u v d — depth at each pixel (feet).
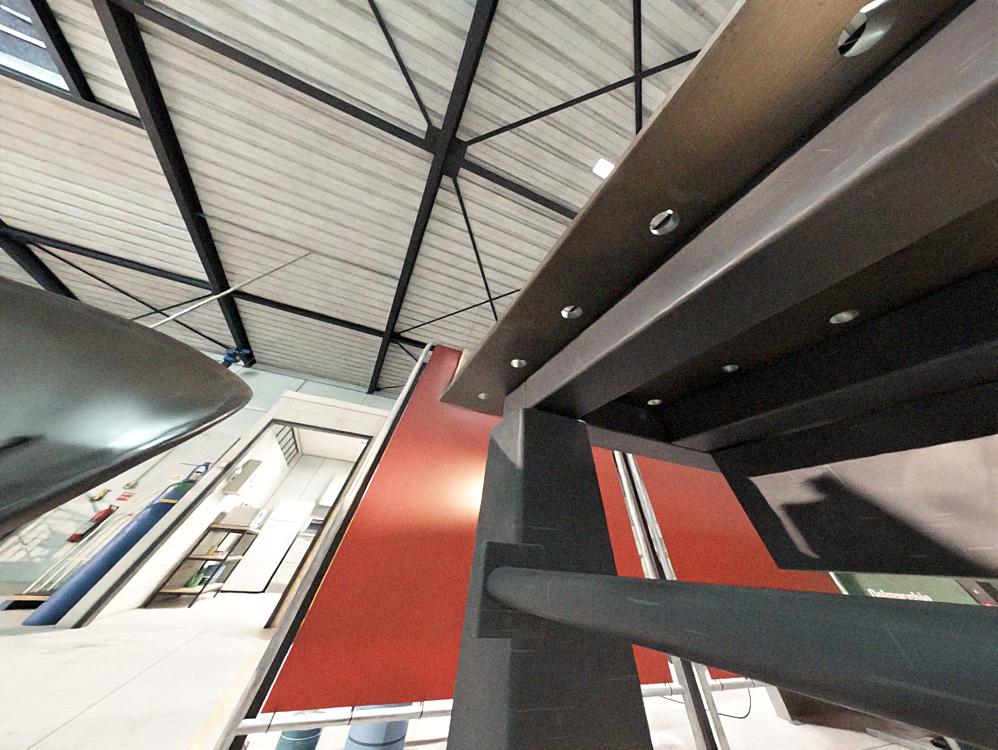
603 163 5.806
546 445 0.799
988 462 0.623
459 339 19.923
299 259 13.610
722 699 5.070
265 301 17.544
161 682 4.344
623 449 1.162
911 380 0.675
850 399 0.759
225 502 11.393
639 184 0.517
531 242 13.669
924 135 0.313
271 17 8.249
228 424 19.420
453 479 3.712
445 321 18.438
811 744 3.832
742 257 0.446
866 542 0.716
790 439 0.942
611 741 0.418
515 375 1.061
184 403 0.841
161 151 10.686
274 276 16.232
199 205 12.914
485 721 0.434
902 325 0.687
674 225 0.583
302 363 23.410
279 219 13.290
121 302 18.552
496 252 14.085
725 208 0.525
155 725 3.323
